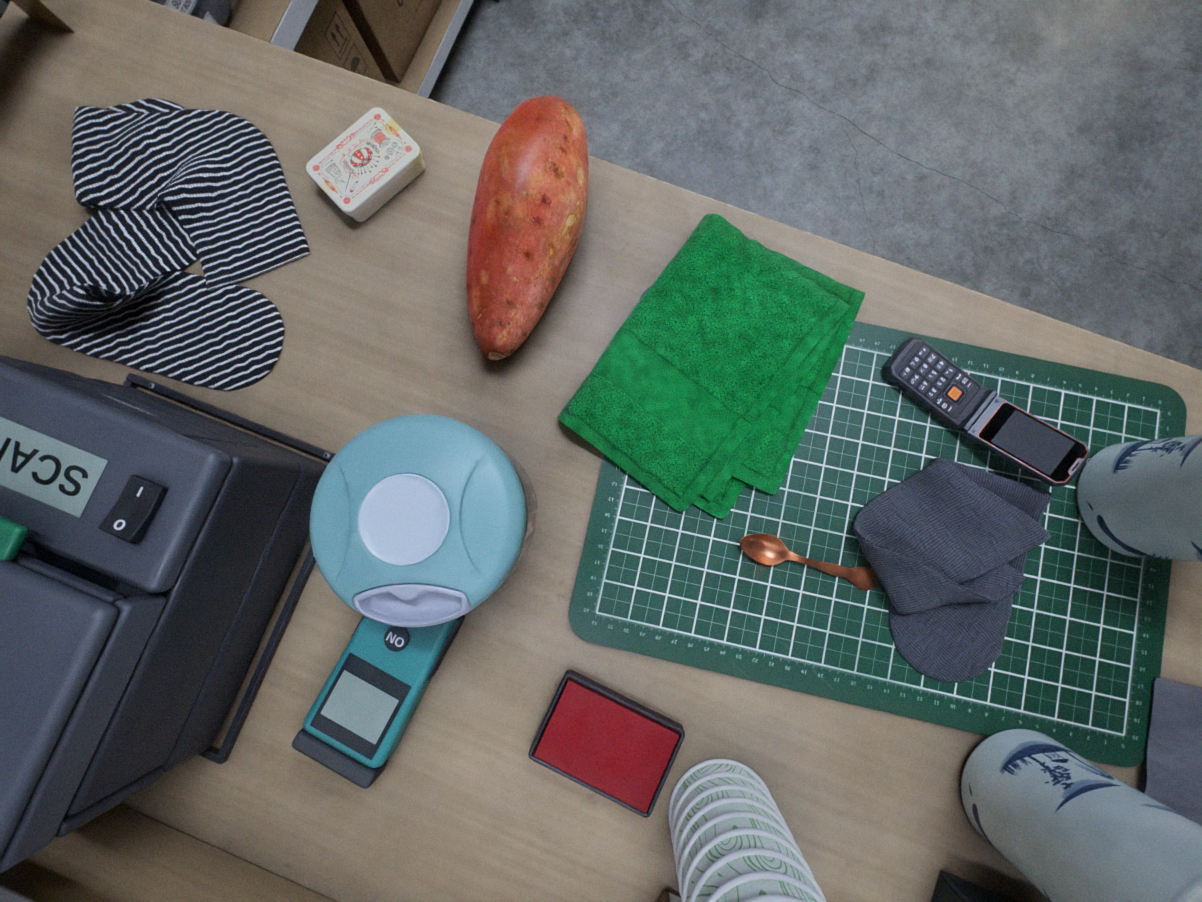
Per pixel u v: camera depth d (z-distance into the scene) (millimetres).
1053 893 288
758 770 371
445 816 371
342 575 262
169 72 442
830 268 413
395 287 417
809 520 387
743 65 1421
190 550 284
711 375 385
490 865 366
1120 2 1426
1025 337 404
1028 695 371
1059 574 380
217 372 408
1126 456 359
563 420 386
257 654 385
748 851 273
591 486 396
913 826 365
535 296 364
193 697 328
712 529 388
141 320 413
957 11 1430
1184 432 391
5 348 415
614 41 1435
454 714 378
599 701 365
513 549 270
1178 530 320
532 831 369
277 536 350
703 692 378
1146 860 251
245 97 438
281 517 349
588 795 371
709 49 1428
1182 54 1406
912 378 388
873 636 377
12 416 277
